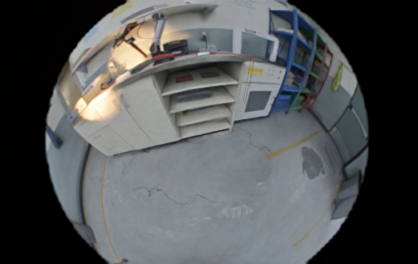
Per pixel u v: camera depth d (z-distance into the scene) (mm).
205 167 970
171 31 514
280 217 566
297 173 804
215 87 979
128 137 808
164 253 396
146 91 522
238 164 965
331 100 726
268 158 970
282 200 672
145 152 1102
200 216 687
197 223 646
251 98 960
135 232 501
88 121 443
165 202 763
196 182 883
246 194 779
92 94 380
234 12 351
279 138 1112
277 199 692
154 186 856
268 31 523
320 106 1099
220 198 781
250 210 681
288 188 731
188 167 978
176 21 417
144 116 681
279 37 560
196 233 583
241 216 658
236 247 457
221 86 991
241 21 463
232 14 383
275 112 1422
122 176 899
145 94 537
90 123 471
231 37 674
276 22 335
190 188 850
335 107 667
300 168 830
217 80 687
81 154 860
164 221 643
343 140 597
